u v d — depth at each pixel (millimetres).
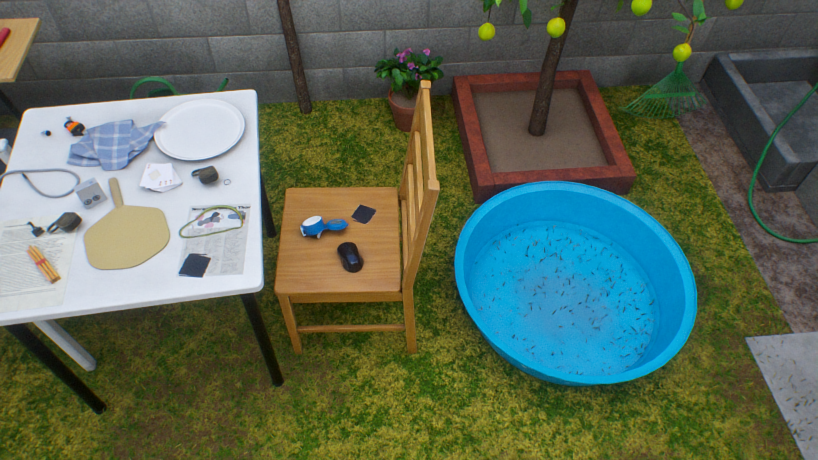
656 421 2076
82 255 1574
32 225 1617
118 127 1843
